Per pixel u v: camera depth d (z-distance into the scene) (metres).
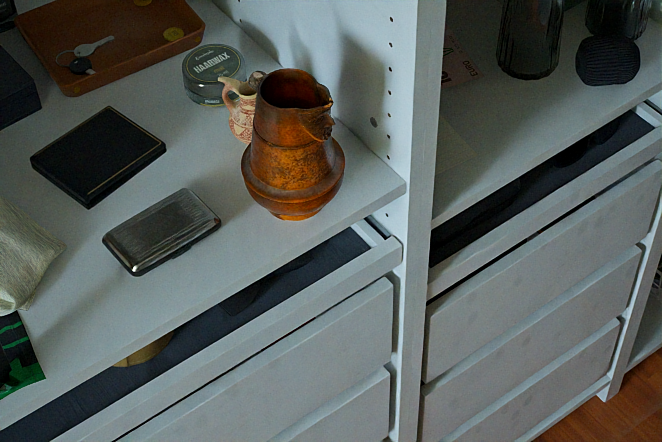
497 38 1.542
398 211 1.307
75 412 1.217
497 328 1.649
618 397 2.163
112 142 1.280
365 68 1.209
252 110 1.251
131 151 1.271
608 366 2.052
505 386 1.807
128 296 1.163
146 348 1.241
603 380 2.094
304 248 1.212
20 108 1.316
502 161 1.398
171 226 1.195
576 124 1.435
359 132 1.293
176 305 1.154
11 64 1.321
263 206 1.191
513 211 1.528
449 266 1.452
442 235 1.463
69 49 1.399
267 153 1.144
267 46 1.387
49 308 1.155
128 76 1.372
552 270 1.641
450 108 1.458
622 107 1.459
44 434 1.200
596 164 1.580
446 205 1.354
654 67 1.499
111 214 1.233
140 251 1.174
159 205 1.213
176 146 1.296
